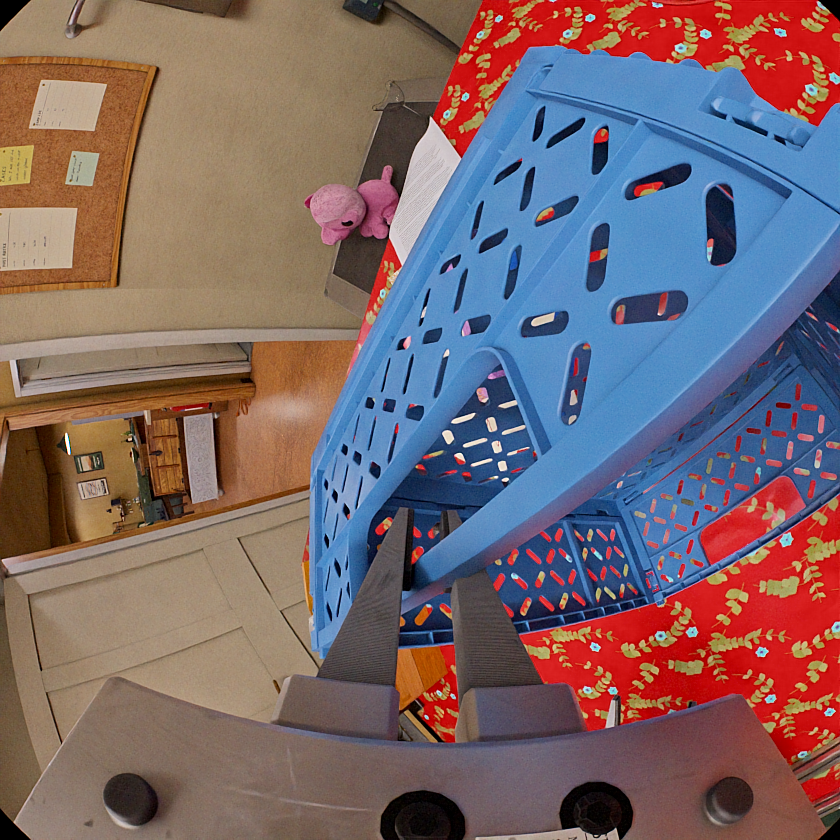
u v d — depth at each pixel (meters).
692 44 0.259
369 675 0.056
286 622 1.418
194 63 0.623
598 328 0.061
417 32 0.926
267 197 1.039
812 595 0.276
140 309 0.955
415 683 0.667
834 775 0.180
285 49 0.747
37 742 0.528
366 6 0.724
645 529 0.433
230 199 0.962
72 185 0.603
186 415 3.514
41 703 0.646
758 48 0.202
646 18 0.281
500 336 0.087
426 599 0.099
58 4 0.246
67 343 0.815
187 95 0.675
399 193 0.945
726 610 0.357
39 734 0.555
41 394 1.926
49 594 0.991
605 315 0.059
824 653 0.252
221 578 1.465
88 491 5.344
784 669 0.290
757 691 0.313
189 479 3.968
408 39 0.931
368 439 0.160
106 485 5.597
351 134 1.076
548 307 0.073
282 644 1.326
